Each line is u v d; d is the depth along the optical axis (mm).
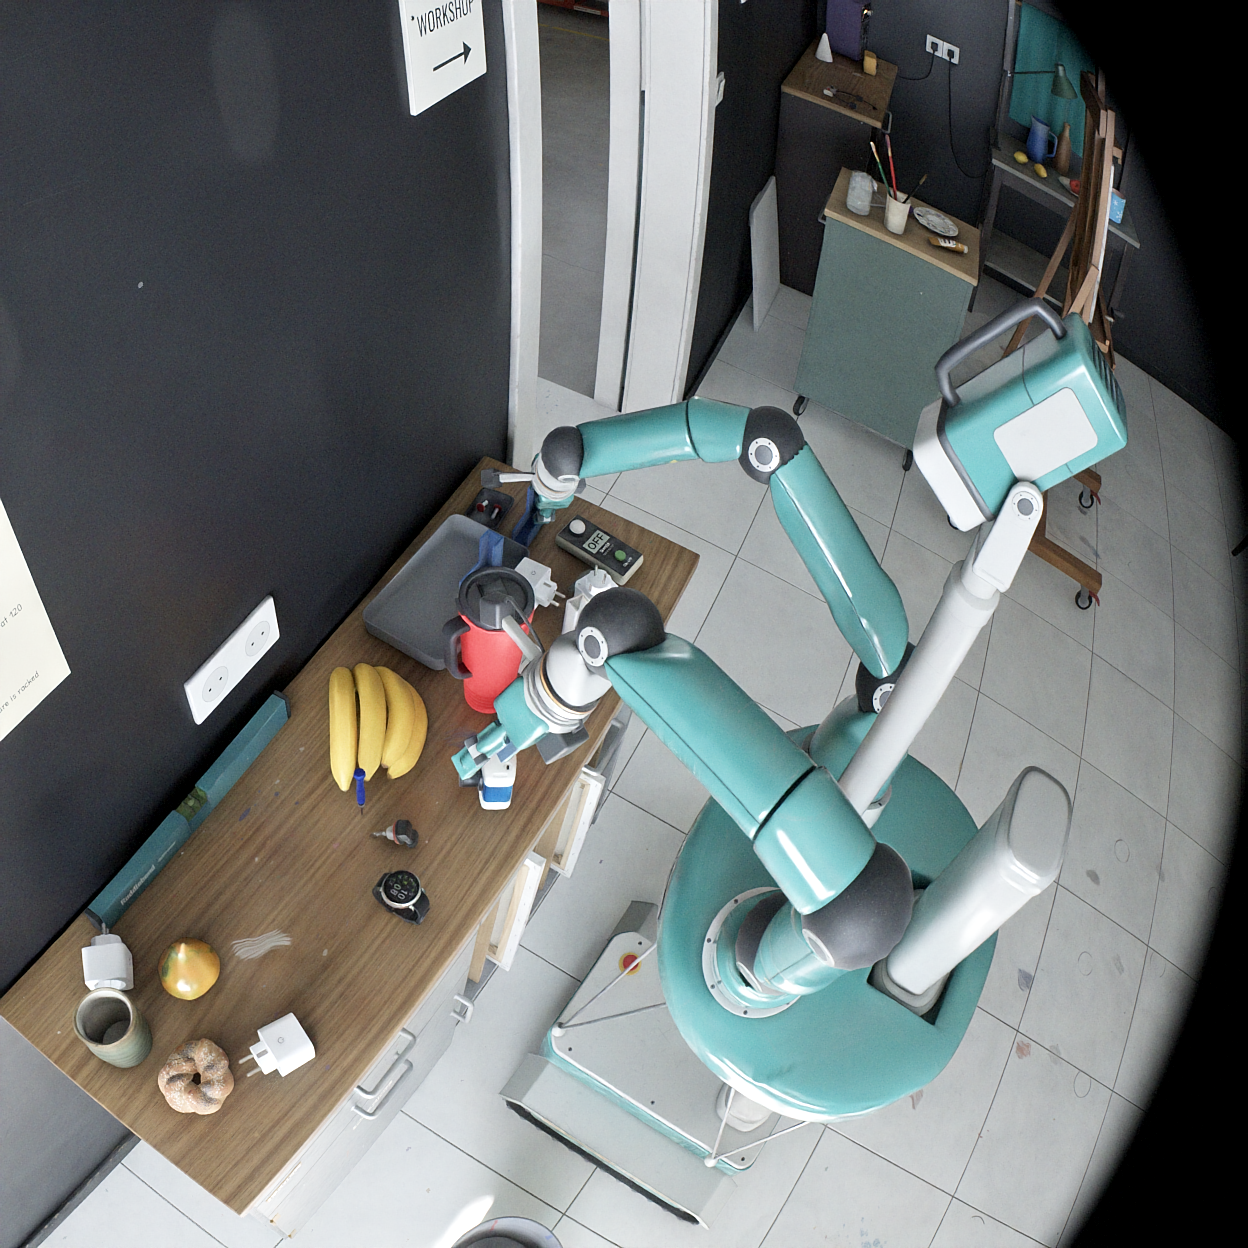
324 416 1217
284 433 1165
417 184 1148
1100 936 1509
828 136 2651
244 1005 1157
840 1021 904
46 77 686
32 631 972
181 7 744
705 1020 968
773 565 2466
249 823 1313
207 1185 1021
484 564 1492
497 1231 1549
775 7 2322
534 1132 1735
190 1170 1036
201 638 1222
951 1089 1474
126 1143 1832
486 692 1298
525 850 1210
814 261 3074
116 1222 1780
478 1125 1774
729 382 2955
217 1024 1147
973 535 2357
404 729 1285
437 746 1330
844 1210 1408
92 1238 1764
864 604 947
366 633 1470
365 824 1279
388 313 1228
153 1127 1077
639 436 1101
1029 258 2788
